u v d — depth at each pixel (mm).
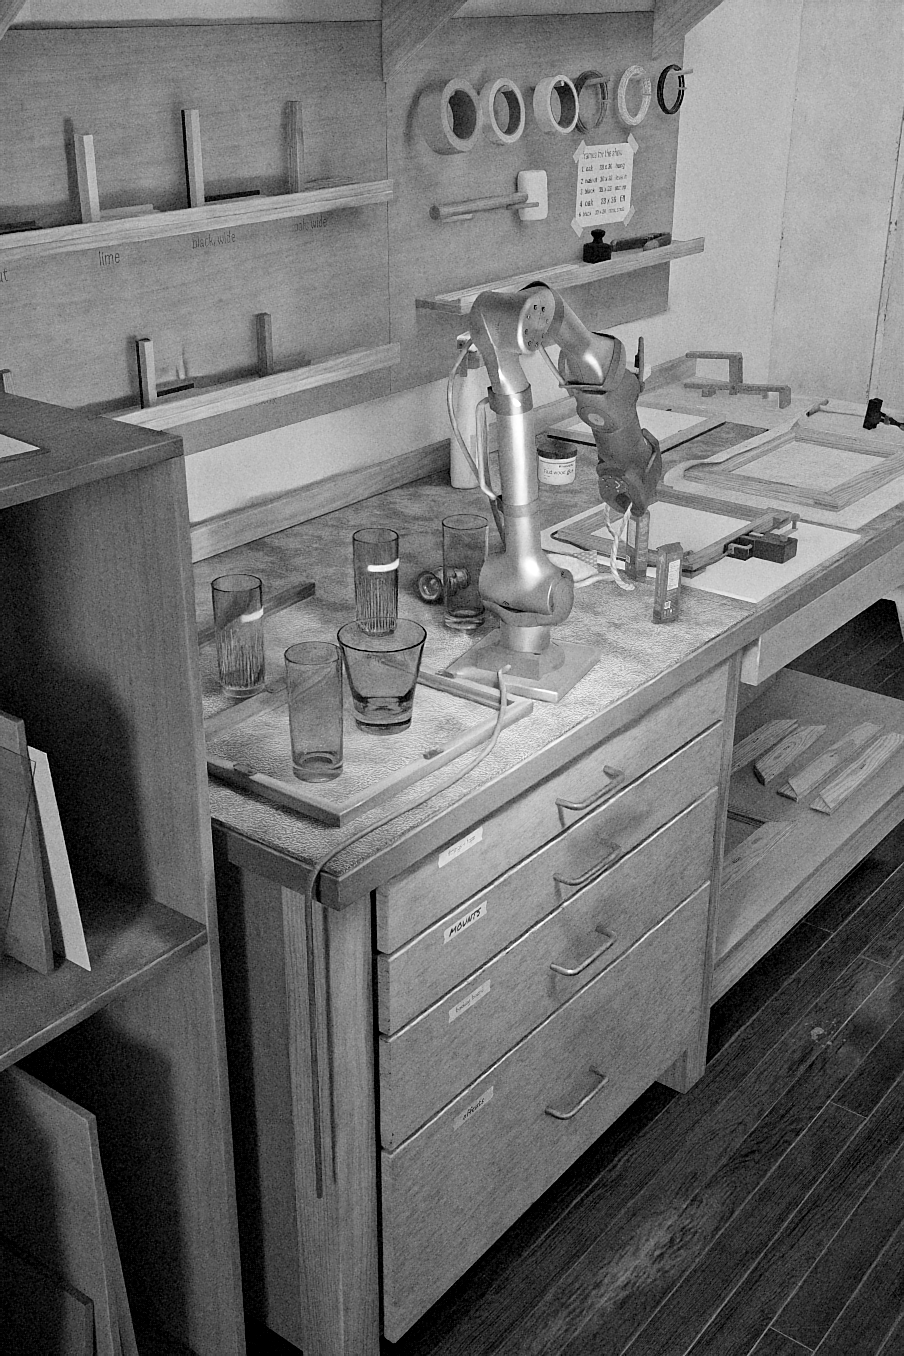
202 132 2216
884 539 2547
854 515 2607
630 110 3072
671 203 3286
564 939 2025
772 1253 2246
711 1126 2488
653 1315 2142
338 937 1642
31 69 1969
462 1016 1862
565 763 1905
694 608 2224
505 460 1865
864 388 3758
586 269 2908
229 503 2477
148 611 1536
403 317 2676
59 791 1744
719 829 2387
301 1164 1799
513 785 1794
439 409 2854
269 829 1644
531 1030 2029
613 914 2123
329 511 2609
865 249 3645
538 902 1941
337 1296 1842
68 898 1541
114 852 1716
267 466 2525
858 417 3186
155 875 1681
